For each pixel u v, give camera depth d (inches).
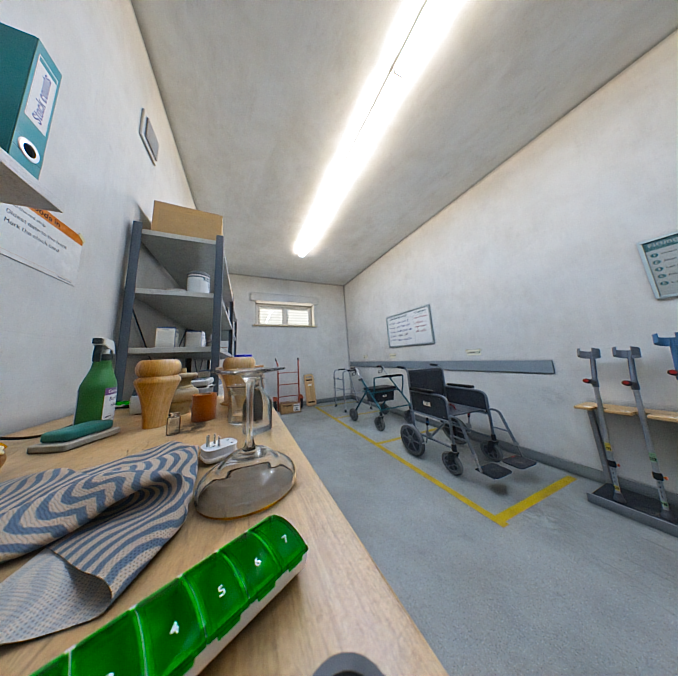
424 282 109.54
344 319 192.58
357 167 75.72
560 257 62.34
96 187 31.00
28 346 21.60
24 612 4.70
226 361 23.54
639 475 49.40
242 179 78.49
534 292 67.83
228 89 52.48
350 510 48.76
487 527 42.32
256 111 57.37
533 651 24.67
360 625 4.39
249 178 78.20
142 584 5.42
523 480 56.97
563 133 62.14
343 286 199.02
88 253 29.64
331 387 175.14
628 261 51.26
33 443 16.49
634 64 50.88
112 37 34.09
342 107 57.36
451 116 60.76
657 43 47.89
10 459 13.64
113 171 34.89
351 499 52.52
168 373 19.91
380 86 53.26
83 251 28.72
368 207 96.28
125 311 36.45
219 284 43.34
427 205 96.74
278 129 62.08
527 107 59.38
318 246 127.71
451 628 27.07
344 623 4.43
